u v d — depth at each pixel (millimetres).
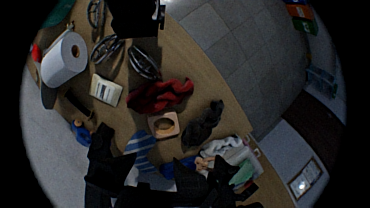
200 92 343
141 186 91
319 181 494
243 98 1467
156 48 261
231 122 428
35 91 172
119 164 127
